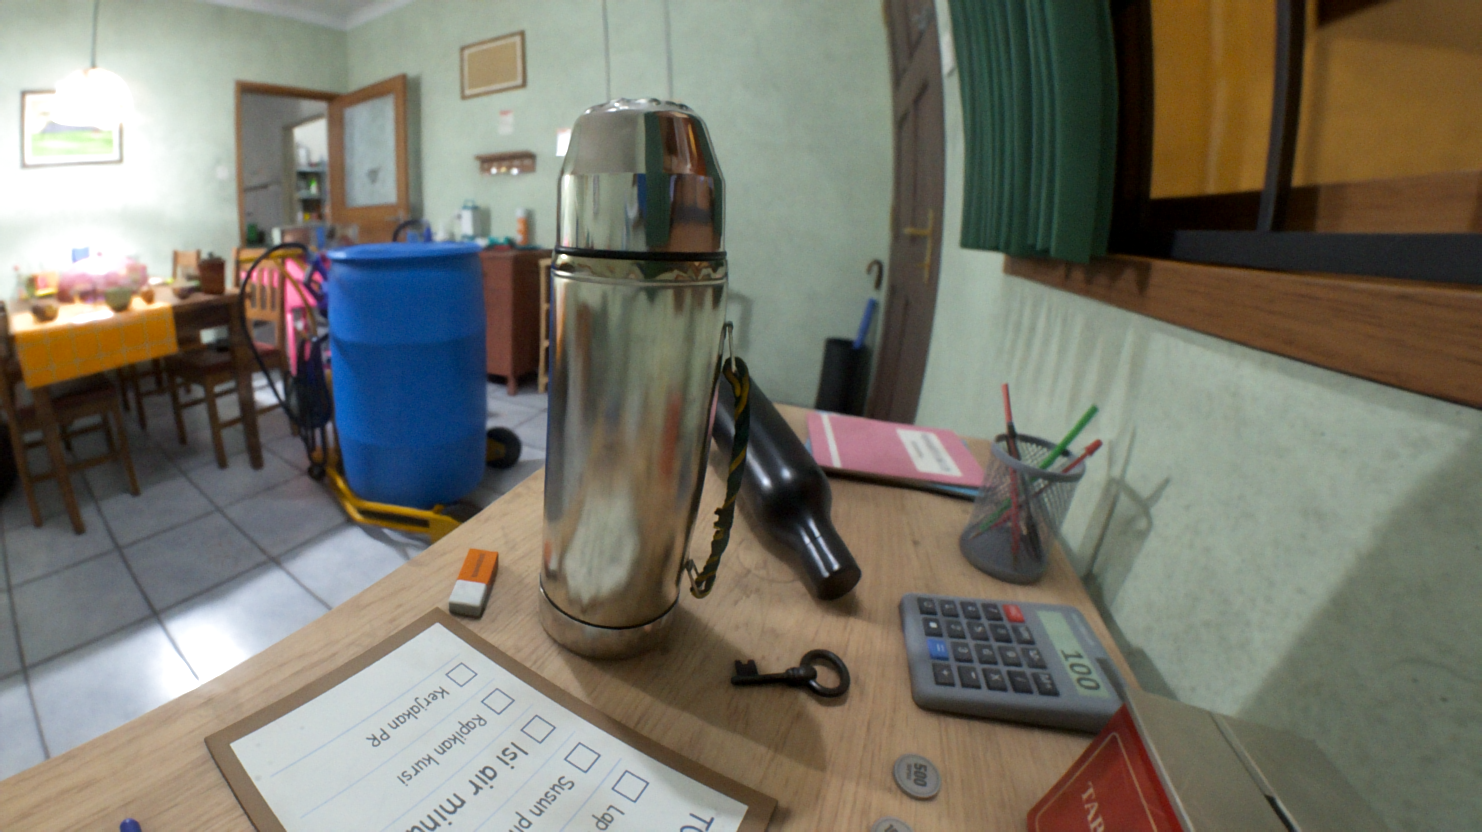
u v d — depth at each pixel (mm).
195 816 149
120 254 2775
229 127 3222
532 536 389
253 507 1683
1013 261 443
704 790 159
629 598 243
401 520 1635
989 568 237
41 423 1283
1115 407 211
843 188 1865
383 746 200
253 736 198
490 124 3085
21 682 767
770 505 331
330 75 3795
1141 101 177
